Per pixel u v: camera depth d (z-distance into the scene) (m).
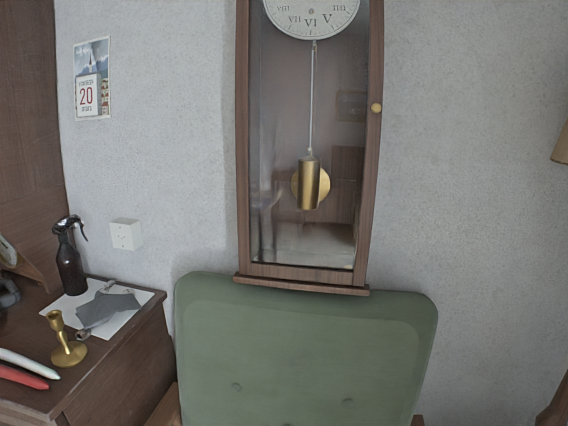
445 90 0.559
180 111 0.679
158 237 0.791
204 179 0.716
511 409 0.753
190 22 0.614
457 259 0.654
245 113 0.513
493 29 0.496
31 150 0.663
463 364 0.733
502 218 0.605
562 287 0.614
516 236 0.608
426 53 0.545
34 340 0.553
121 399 0.612
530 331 0.665
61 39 0.680
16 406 0.404
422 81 0.564
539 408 0.718
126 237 0.758
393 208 0.651
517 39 0.490
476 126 0.565
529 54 0.493
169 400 0.719
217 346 0.648
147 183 0.750
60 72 0.710
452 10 0.504
